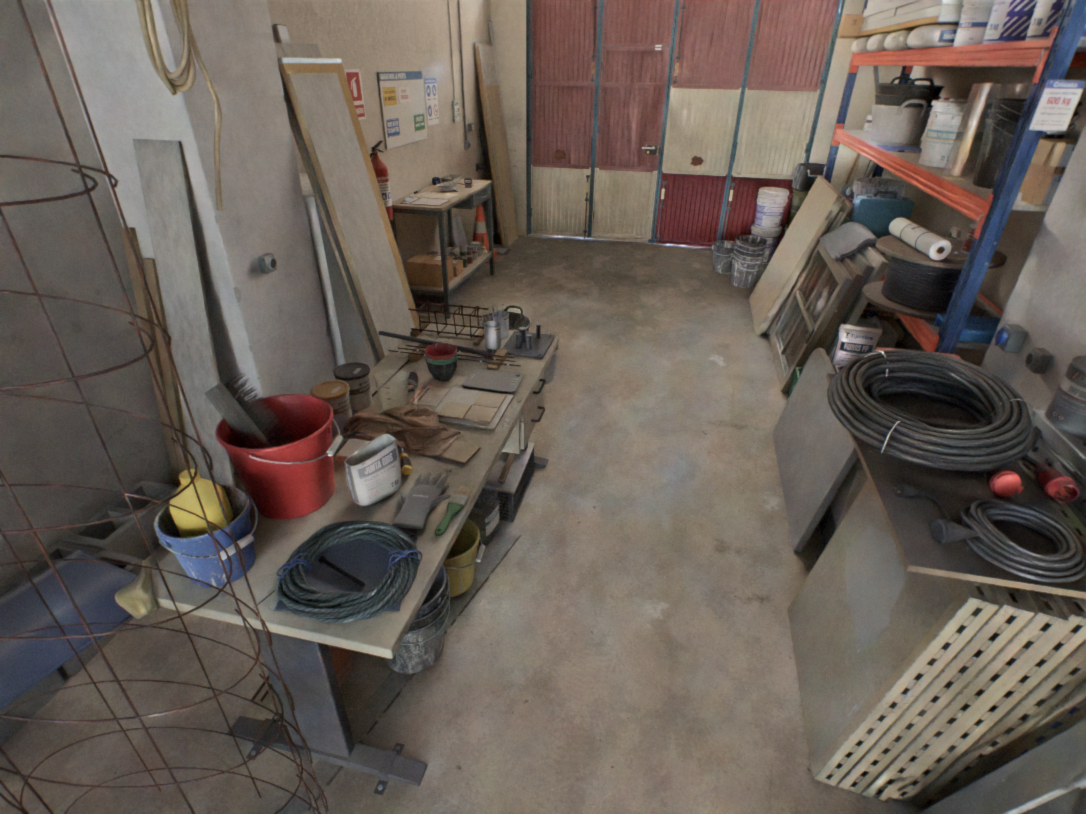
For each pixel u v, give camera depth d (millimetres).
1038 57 2064
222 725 1871
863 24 4320
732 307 5155
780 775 1761
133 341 2532
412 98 4679
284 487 1597
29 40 1997
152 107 2130
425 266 4718
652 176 6560
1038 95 2025
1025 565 1330
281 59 2592
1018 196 2339
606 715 1916
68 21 2044
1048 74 1987
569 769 1768
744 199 6462
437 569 1535
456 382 2396
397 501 1745
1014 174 2144
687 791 1719
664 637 2180
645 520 2737
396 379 2411
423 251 5268
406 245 4928
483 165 6276
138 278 2454
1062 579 1309
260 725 1843
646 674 2047
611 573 2450
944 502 1555
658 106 6209
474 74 5905
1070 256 1997
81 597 2028
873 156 3804
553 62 6224
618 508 2808
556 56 6196
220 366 2672
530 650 2124
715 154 6309
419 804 1680
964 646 1372
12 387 659
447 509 1700
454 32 5315
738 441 3321
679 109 6178
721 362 4200
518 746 1826
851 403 1822
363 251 3086
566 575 2437
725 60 5870
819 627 1975
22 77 1991
